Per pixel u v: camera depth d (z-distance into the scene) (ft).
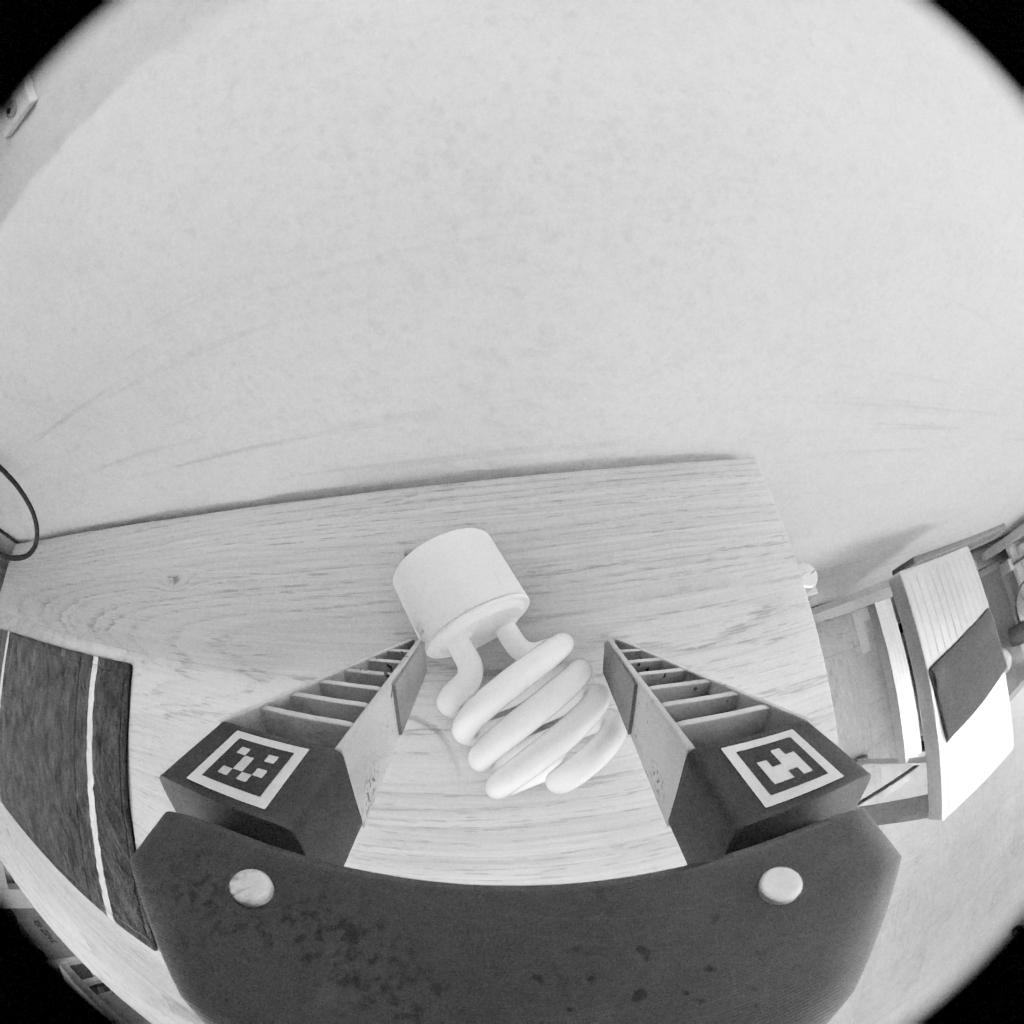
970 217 0.189
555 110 0.237
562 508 0.659
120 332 0.334
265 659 0.545
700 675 0.306
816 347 0.487
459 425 0.627
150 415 0.486
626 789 0.428
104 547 0.688
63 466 0.520
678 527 0.625
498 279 0.410
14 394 0.303
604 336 0.491
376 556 0.635
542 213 0.340
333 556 0.639
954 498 1.092
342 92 0.192
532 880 0.366
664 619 0.550
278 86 0.164
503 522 0.653
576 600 0.577
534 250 0.380
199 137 0.176
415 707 0.507
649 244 0.371
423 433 0.635
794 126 0.206
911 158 0.171
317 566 0.631
